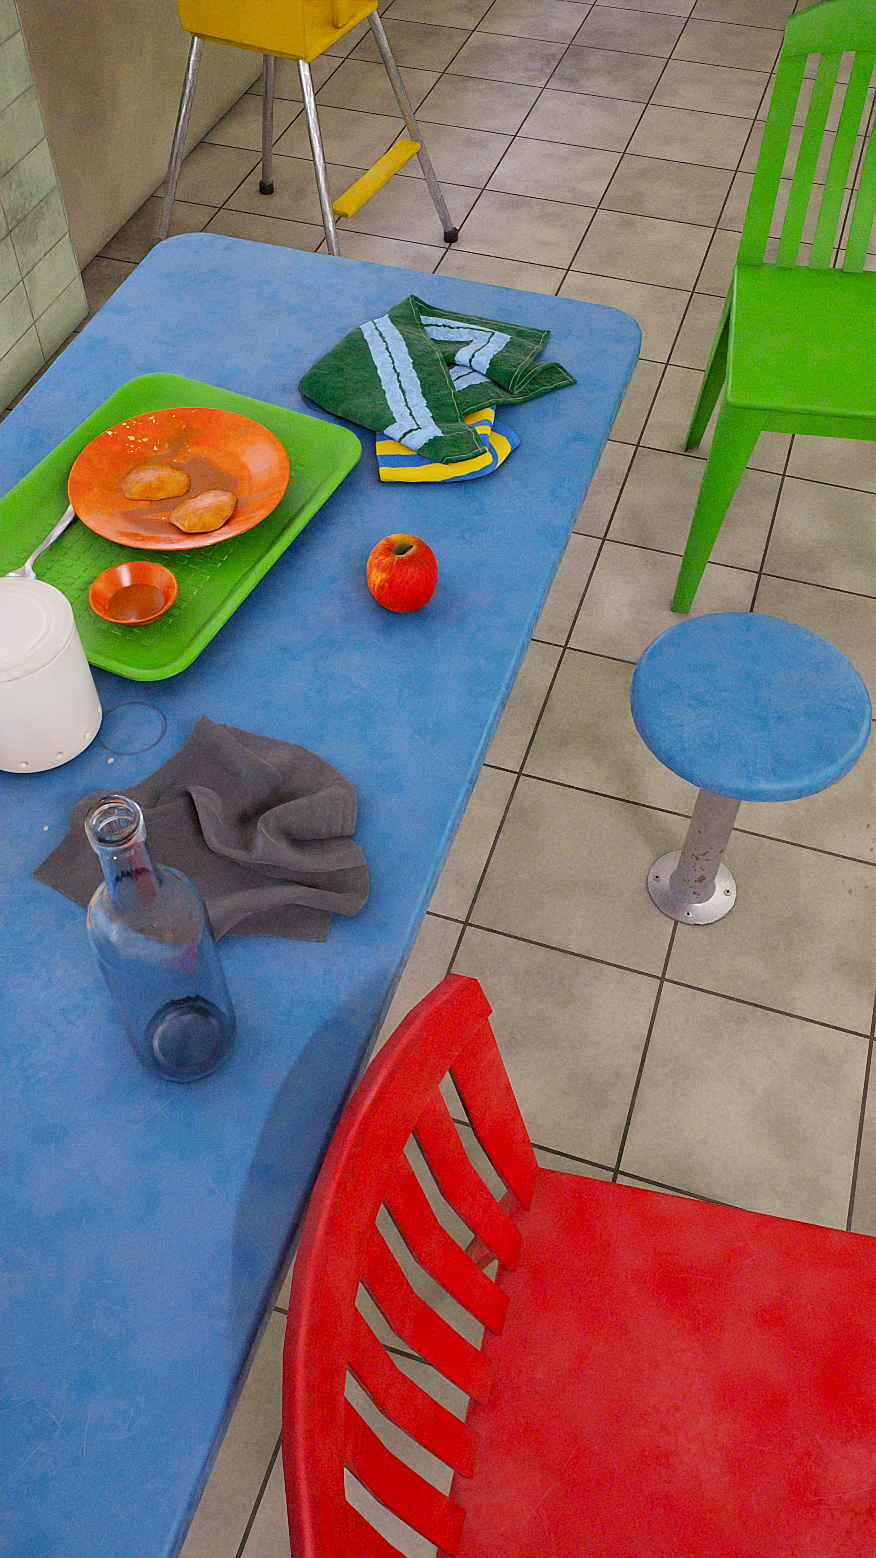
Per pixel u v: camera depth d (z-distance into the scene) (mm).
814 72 3613
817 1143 1670
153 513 1288
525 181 3225
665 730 1521
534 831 1978
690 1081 1723
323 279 1578
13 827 1061
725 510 2098
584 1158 1656
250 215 3117
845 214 3131
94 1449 775
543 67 3626
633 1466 1045
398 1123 868
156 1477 766
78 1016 954
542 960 1837
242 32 2430
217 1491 1419
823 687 1567
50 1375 800
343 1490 754
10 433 1387
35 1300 828
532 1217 1171
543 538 1285
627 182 3224
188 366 1464
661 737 1516
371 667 1175
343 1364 792
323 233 3067
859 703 1549
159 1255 846
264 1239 853
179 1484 763
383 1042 1757
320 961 984
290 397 1428
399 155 2764
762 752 1503
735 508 2451
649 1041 1759
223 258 1607
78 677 1056
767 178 2089
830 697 1557
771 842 1967
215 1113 908
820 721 1533
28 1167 883
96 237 2977
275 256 1610
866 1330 1111
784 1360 1096
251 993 967
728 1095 1711
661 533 2406
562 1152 1661
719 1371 1090
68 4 2650
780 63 1971
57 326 2740
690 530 2177
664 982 1816
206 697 1151
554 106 3479
